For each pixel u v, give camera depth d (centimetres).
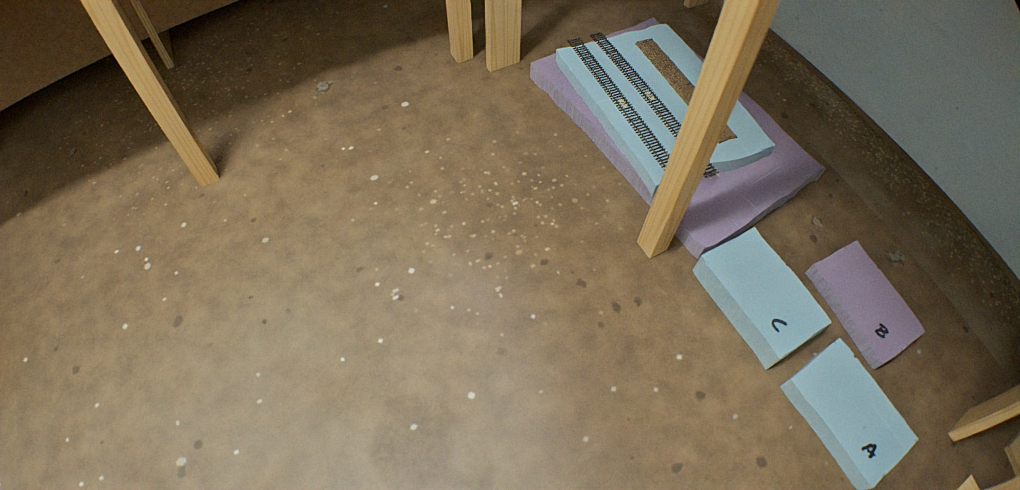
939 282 85.5
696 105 61.7
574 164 98.8
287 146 101.7
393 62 114.0
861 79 103.0
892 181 97.6
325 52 116.4
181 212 93.9
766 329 76.4
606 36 112.7
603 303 84.4
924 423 72.5
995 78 75.0
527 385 77.7
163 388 76.6
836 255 85.2
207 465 70.8
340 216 93.1
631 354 80.0
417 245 90.0
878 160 100.5
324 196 95.3
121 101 110.7
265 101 108.6
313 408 75.7
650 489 69.7
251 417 74.8
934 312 82.5
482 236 90.8
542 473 71.2
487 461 72.1
